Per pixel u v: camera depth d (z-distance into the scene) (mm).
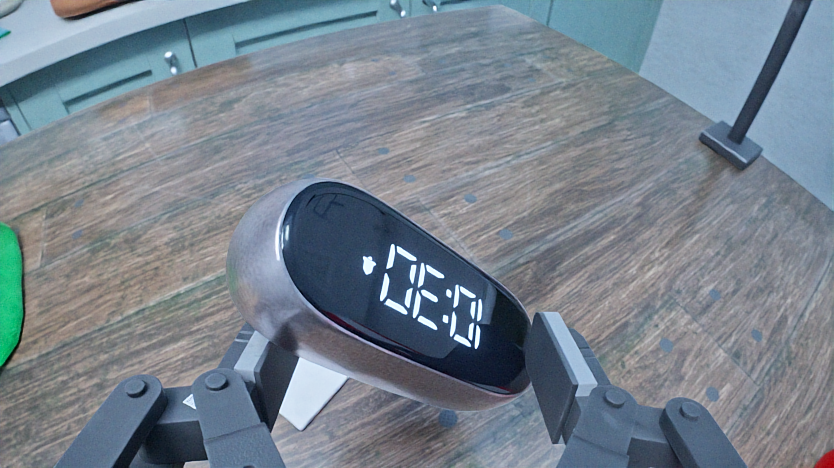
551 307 244
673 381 208
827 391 193
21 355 199
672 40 1219
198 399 79
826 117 859
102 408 71
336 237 94
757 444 177
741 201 320
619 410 83
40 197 300
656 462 80
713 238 287
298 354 98
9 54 423
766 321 233
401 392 114
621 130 385
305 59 471
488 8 626
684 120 411
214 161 333
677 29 1184
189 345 218
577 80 456
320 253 89
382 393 206
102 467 58
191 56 596
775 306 242
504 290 138
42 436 168
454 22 569
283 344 94
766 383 202
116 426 68
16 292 223
